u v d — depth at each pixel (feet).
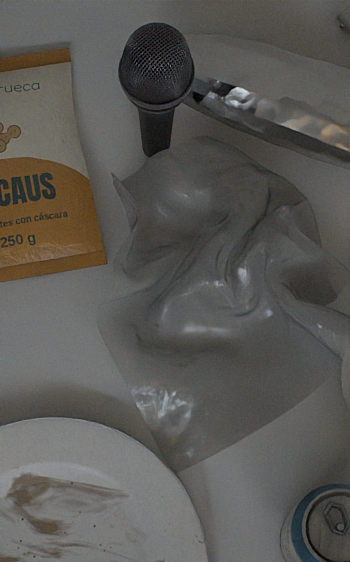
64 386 3.448
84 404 3.435
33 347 3.476
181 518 3.291
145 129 3.434
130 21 3.750
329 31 3.750
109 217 3.582
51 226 3.477
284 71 3.521
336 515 3.003
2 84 3.612
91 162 3.627
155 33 3.057
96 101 3.679
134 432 3.416
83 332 3.490
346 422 3.432
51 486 3.357
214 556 3.330
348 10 3.727
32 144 3.534
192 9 3.764
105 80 3.697
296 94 3.498
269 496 3.375
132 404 3.437
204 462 3.397
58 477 3.355
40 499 3.348
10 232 3.470
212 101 3.548
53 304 3.511
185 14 3.759
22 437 3.343
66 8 3.759
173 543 3.280
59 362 3.466
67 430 3.348
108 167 3.624
